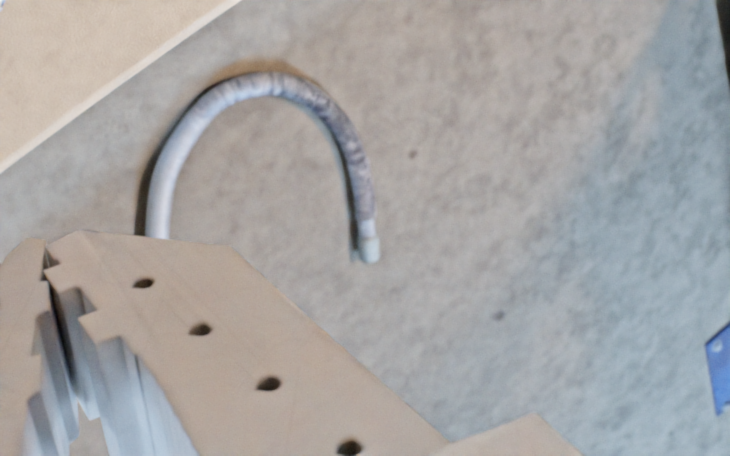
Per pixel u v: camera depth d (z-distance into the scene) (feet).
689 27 5.499
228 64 4.155
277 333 0.289
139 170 4.182
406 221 5.103
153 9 0.643
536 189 5.483
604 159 5.657
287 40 4.243
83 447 4.740
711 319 7.143
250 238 4.653
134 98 4.009
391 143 4.807
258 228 4.649
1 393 0.273
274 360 0.278
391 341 5.478
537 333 6.116
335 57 4.409
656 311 6.696
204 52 4.071
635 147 5.749
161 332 0.293
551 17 4.935
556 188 5.564
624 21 5.210
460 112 4.934
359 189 4.742
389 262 5.181
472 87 4.895
